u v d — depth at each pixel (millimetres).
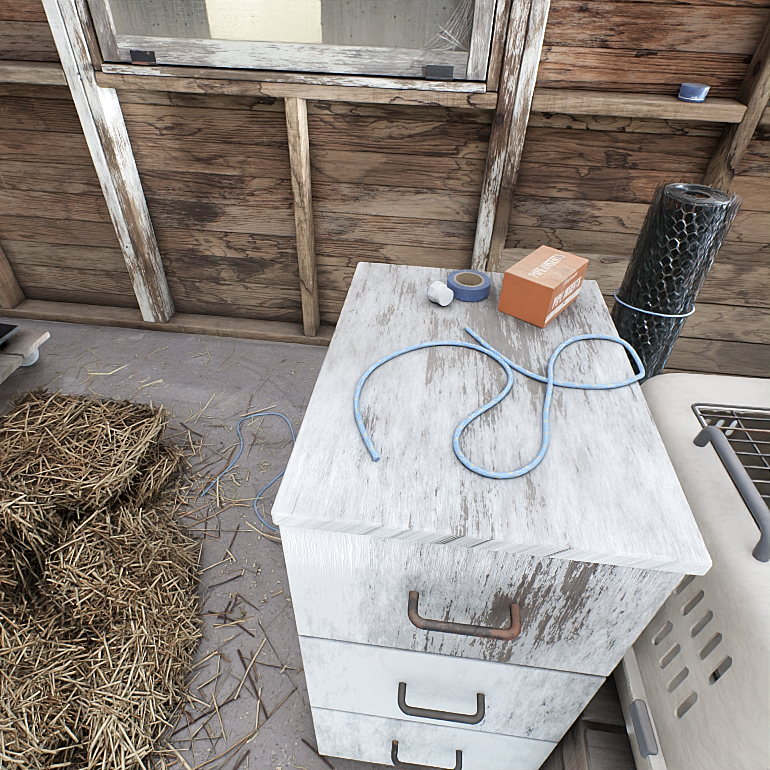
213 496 1408
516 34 1275
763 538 477
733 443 842
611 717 692
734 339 1736
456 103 1387
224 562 1257
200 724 992
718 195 1046
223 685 1045
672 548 427
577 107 1361
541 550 432
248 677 1058
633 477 486
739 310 1668
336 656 634
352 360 615
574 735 718
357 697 711
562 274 670
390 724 763
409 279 774
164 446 1444
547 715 672
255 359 1889
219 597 1188
